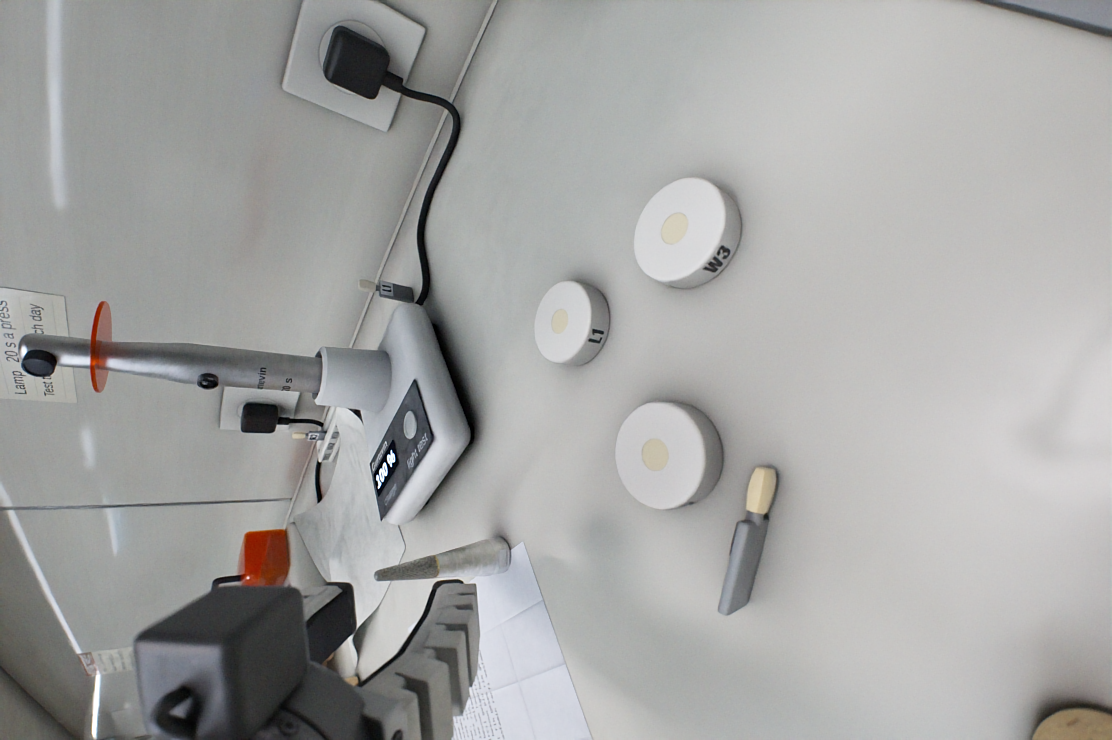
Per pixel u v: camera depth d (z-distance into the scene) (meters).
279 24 0.279
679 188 0.161
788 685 0.127
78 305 0.360
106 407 0.448
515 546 0.242
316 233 0.403
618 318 0.197
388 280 0.440
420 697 0.112
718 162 0.163
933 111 0.109
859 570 0.117
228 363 0.264
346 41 0.277
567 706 0.199
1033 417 0.090
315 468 0.618
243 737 0.072
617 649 0.181
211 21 0.263
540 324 0.219
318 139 0.344
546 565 0.220
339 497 0.509
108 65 0.256
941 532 0.103
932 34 0.109
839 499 0.123
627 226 0.198
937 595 0.102
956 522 0.101
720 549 0.150
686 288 0.171
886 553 0.112
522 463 0.243
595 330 0.195
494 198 0.292
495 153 0.296
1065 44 0.086
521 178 0.268
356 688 0.106
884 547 0.113
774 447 0.139
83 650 0.857
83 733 1.341
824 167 0.133
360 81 0.298
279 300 0.439
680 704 0.155
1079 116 0.084
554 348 0.209
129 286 0.368
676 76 0.181
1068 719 0.073
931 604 0.102
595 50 0.224
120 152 0.295
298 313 0.460
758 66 0.152
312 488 0.624
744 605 0.138
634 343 0.189
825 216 0.132
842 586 0.120
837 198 0.129
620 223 0.201
